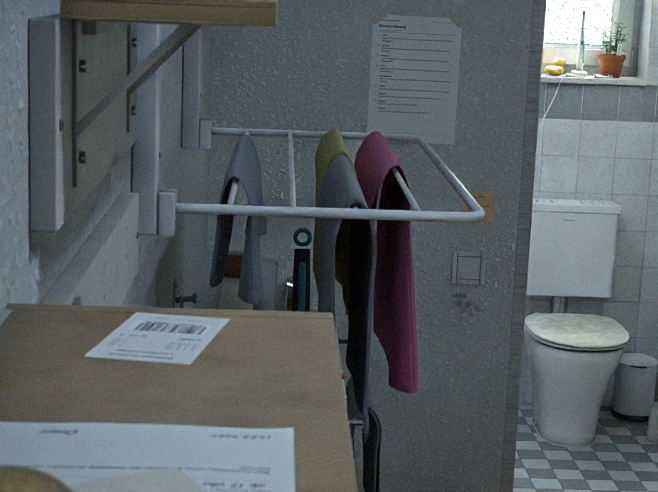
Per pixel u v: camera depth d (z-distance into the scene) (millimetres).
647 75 5471
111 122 1183
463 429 3404
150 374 700
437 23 3203
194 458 579
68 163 948
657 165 5545
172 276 2195
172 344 757
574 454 5138
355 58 3214
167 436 605
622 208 5575
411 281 1904
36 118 890
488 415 3399
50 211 902
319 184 2217
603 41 5499
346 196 1612
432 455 3415
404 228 1899
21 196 876
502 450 3419
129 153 1504
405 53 3214
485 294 3338
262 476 564
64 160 929
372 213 1545
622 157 5534
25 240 895
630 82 5447
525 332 5313
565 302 5646
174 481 551
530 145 3267
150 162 1515
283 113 3234
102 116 1122
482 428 3406
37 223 904
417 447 3410
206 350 749
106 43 1133
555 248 5455
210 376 701
